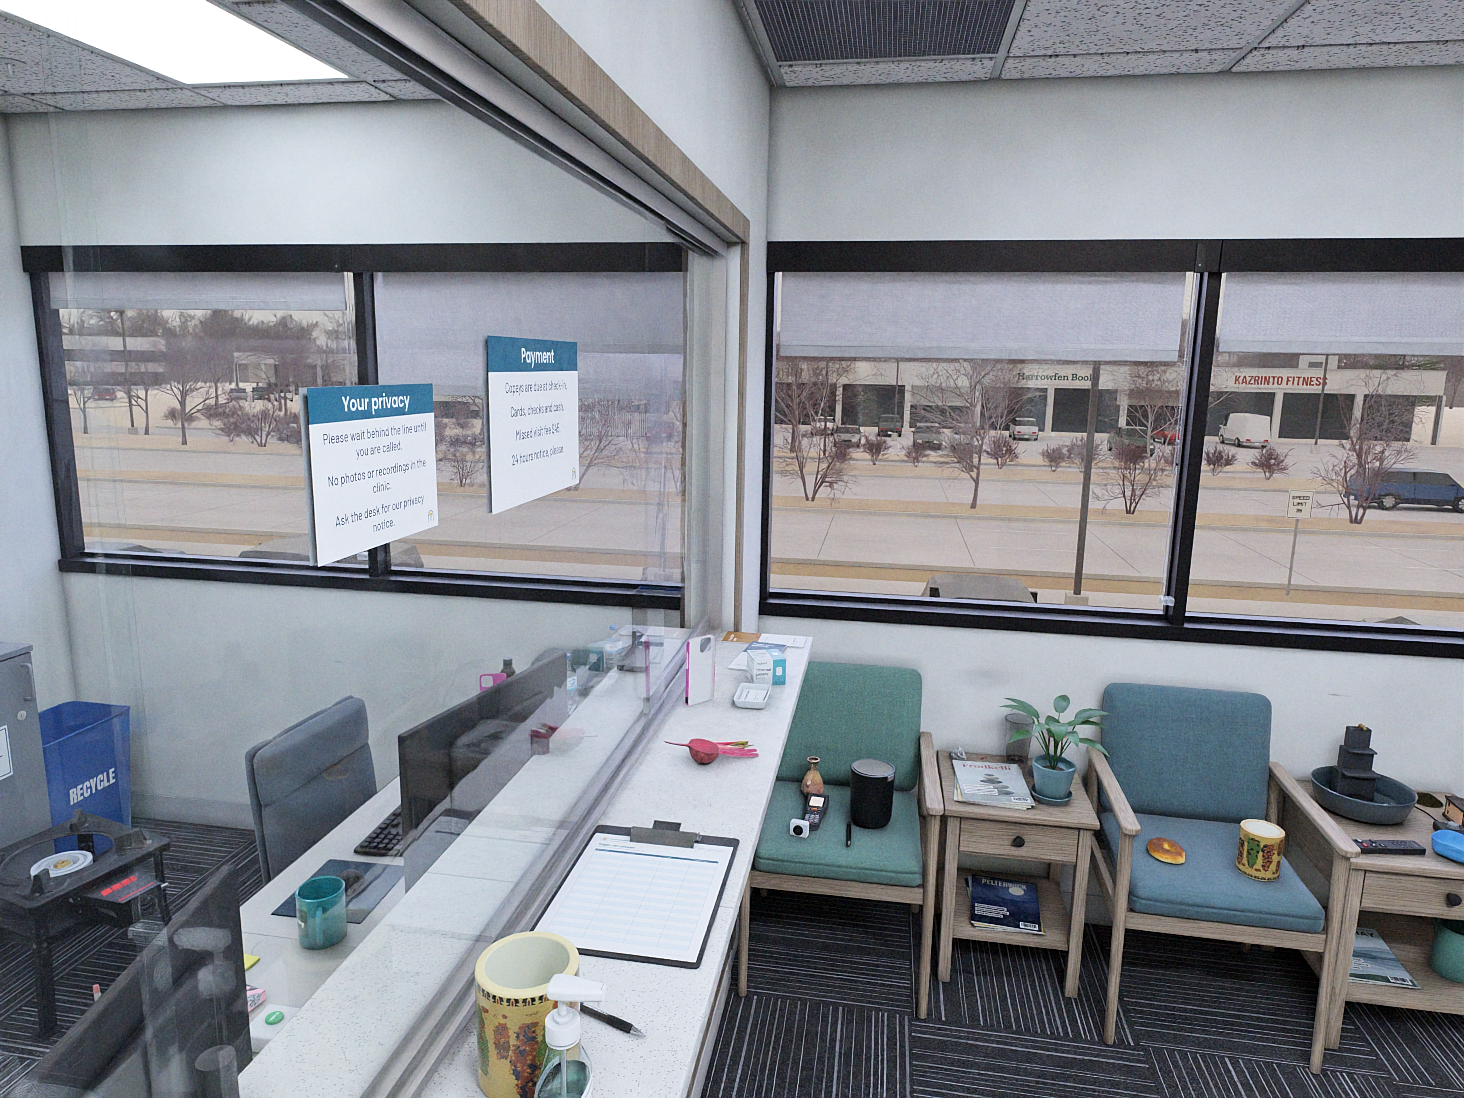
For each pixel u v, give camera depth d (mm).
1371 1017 2630
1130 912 2454
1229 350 2724
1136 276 2738
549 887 1273
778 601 3060
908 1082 2363
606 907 1244
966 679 2990
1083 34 2271
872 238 2788
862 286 2877
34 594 3410
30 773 2903
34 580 3408
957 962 2843
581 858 1365
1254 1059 2462
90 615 3532
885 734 2931
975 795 2687
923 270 2778
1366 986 2517
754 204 2567
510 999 889
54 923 2539
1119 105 2613
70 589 3528
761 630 3081
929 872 2524
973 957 2868
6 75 2614
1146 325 2756
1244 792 2748
